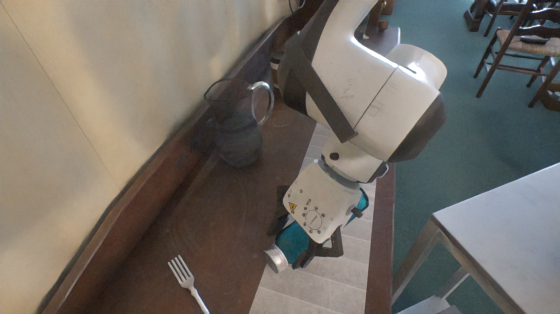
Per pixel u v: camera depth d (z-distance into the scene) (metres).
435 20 3.895
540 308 0.417
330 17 0.278
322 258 0.520
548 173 0.604
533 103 2.353
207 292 0.483
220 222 0.582
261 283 0.490
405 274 0.678
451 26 3.725
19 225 0.385
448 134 2.166
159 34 0.567
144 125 0.577
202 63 0.736
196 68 0.714
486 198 0.561
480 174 1.869
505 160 1.955
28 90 0.363
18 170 0.371
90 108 0.452
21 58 0.349
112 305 0.472
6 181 0.360
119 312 0.464
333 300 0.468
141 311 0.464
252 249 0.538
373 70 0.275
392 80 0.271
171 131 0.666
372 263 0.512
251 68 0.931
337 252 0.422
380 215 0.585
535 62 2.957
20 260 0.396
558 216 0.528
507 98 2.495
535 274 0.453
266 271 0.505
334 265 0.510
